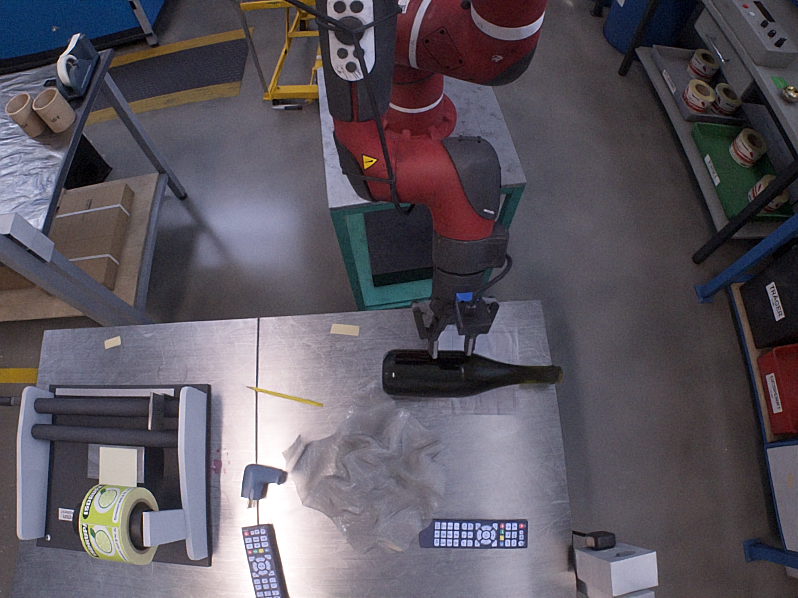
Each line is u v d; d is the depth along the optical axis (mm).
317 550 717
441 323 702
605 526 1466
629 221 1920
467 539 704
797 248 1281
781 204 1592
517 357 837
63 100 1045
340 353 845
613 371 1677
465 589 690
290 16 2485
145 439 712
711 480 1502
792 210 1621
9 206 999
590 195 1969
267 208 1958
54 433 709
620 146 2079
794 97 1152
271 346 851
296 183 2004
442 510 742
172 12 2597
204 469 751
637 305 1775
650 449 1562
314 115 2154
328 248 1881
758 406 1473
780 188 1262
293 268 1850
